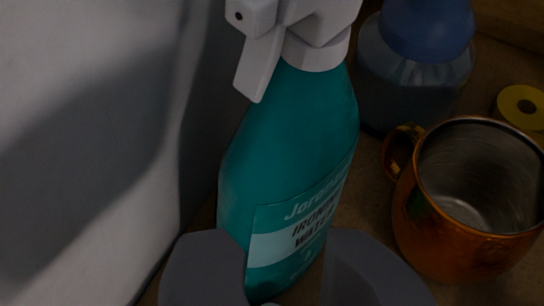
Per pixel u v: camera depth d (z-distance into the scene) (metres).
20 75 0.231
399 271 0.216
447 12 0.474
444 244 0.437
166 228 0.457
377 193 0.532
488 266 0.444
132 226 0.394
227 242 0.231
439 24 0.479
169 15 0.319
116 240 0.380
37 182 0.272
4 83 0.225
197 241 0.232
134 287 0.447
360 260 0.222
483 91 0.604
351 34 0.630
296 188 0.359
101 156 0.316
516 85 0.588
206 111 0.430
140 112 0.335
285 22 0.261
